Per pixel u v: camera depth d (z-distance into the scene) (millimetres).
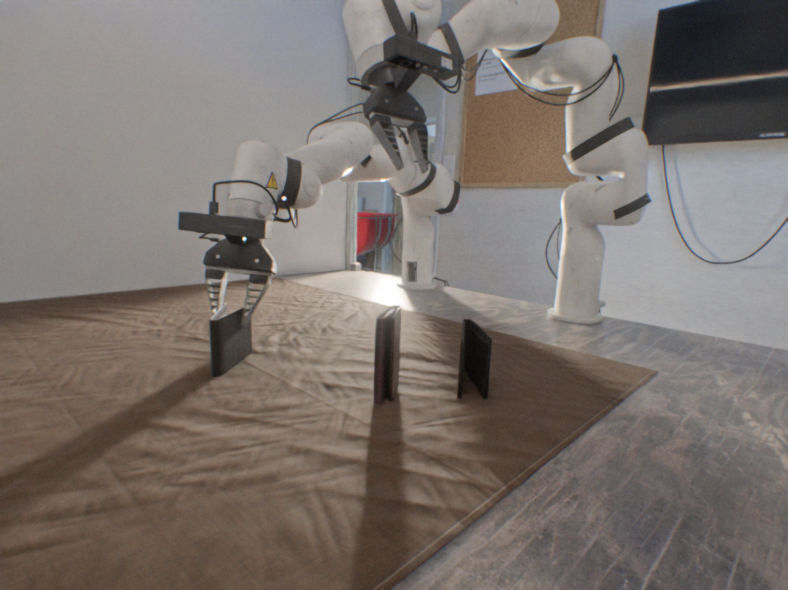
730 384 694
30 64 998
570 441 501
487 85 2103
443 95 2269
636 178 923
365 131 980
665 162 1674
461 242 2321
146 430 490
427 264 1386
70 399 556
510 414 562
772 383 705
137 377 631
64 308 990
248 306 716
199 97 1260
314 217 1599
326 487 404
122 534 339
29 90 1004
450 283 2399
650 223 1731
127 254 1196
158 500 378
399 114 690
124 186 1165
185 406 549
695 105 1466
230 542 335
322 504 381
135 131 1163
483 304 1203
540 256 2044
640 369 743
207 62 1260
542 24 820
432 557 329
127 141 1154
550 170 1954
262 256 708
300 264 1589
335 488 403
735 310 1587
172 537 338
